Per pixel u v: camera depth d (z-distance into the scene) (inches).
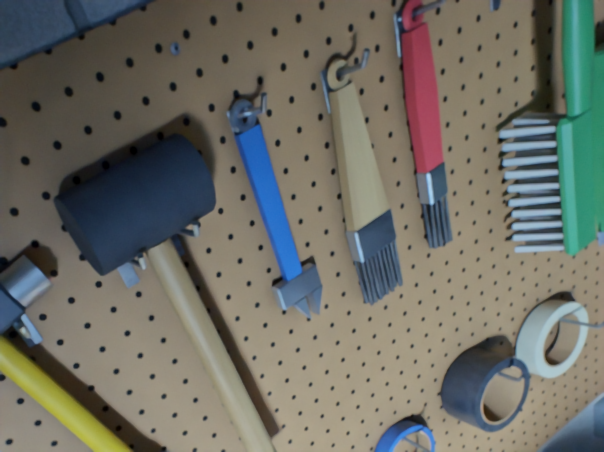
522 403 27.14
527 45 22.00
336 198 19.62
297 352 21.16
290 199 18.57
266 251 18.76
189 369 18.69
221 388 17.14
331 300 21.19
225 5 15.33
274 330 20.15
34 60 13.37
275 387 21.16
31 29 13.99
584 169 21.08
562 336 30.18
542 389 32.11
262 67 16.48
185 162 13.67
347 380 23.25
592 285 30.90
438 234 22.00
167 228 14.06
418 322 24.43
